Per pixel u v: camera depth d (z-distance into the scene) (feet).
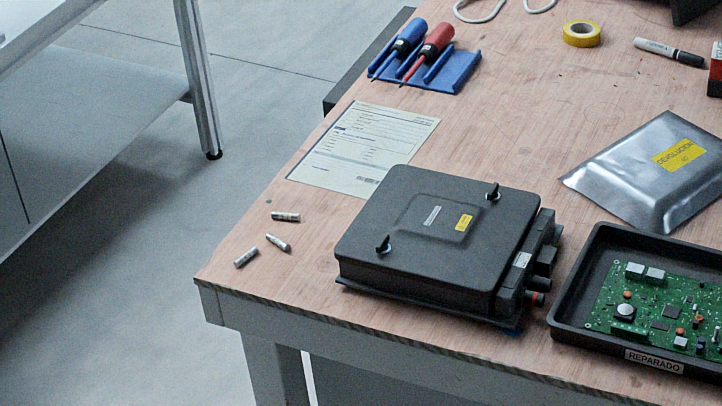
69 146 8.862
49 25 7.400
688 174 4.718
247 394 7.670
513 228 4.399
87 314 8.418
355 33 11.421
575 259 4.511
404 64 5.666
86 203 9.524
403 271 4.262
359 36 11.366
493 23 6.045
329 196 4.957
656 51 5.667
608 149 4.899
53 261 8.945
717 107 5.280
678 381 3.949
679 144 4.888
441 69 5.673
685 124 5.007
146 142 10.176
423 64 5.724
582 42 5.764
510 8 6.165
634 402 3.917
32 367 8.004
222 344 8.070
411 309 4.361
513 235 4.366
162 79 9.545
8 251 7.872
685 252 4.395
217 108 10.521
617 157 4.848
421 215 4.466
